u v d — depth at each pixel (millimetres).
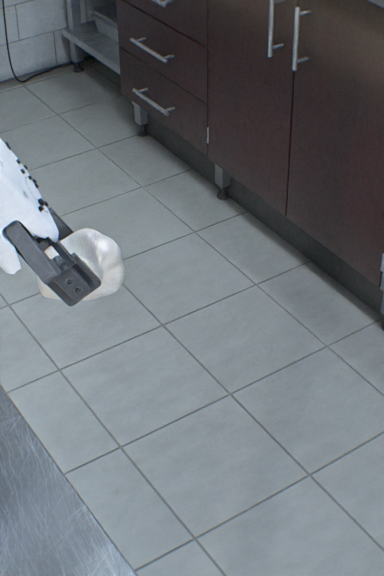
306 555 1773
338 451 1987
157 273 2503
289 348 2256
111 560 732
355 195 2138
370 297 2351
